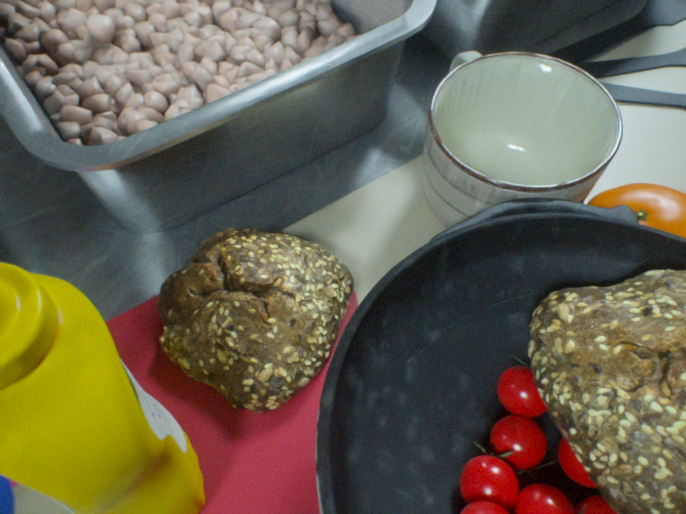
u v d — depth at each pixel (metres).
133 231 0.407
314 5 0.475
